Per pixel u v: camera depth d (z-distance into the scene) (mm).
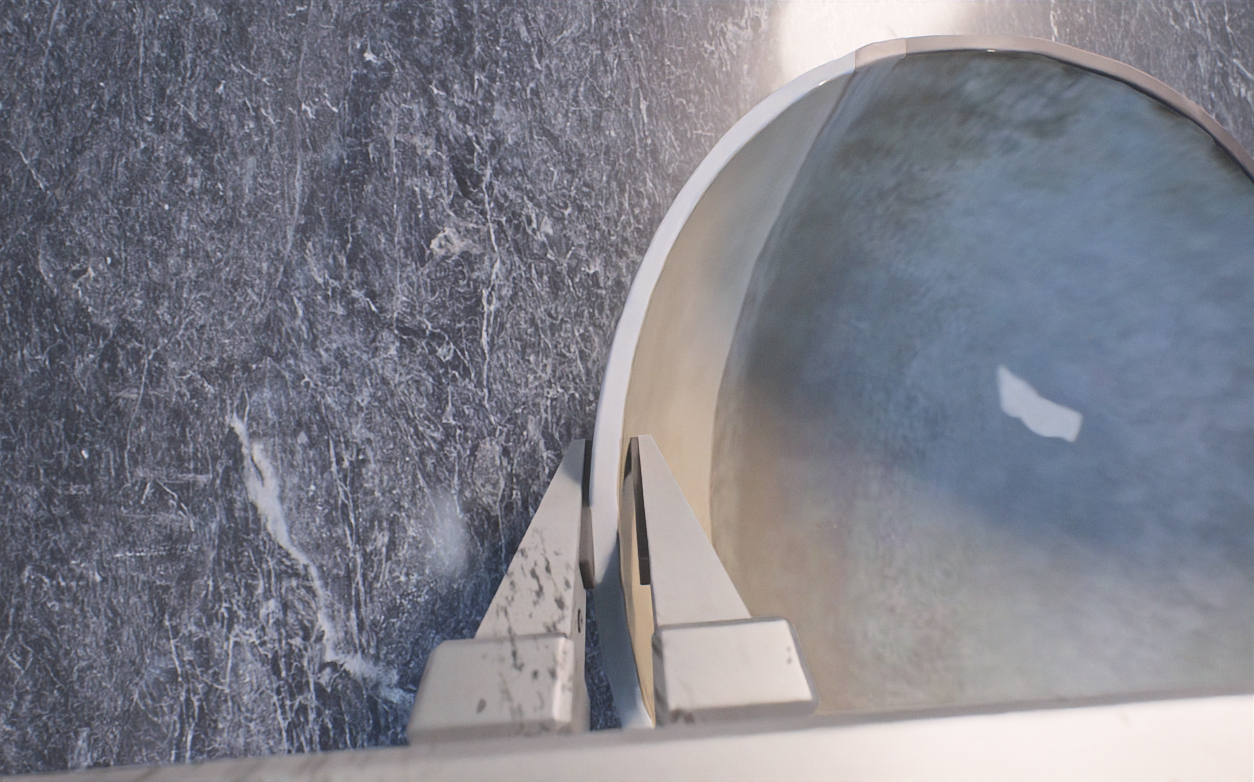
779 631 57
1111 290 166
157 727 147
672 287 111
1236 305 148
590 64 191
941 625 178
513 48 186
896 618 178
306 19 173
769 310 170
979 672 168
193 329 158
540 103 186
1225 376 155
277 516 157
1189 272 152
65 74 158
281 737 152
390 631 160
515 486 172
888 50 114
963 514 190
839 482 186
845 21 214
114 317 154
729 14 204
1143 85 126
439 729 51
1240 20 260
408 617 162
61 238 154
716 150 101
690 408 152
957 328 189
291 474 159
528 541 76
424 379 169
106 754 144
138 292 156
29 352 149
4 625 142
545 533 77
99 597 147
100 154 158
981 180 155
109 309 154
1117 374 174
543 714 51
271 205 165
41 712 142
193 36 166
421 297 172
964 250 173
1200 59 252
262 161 166
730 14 204
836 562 180
